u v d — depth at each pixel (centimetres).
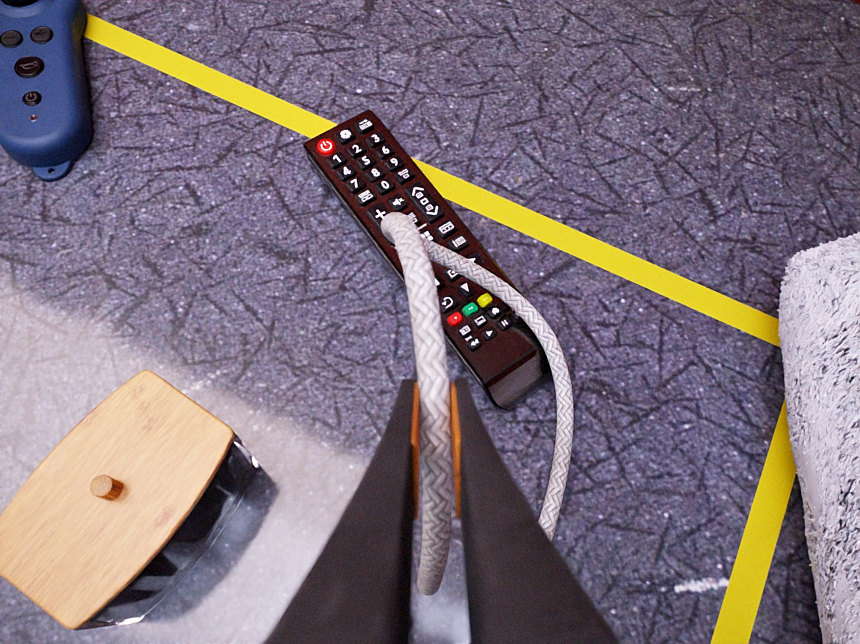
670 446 36.4
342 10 45.9
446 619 32.5
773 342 39.1
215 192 40.0
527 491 35.0
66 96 39.2
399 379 36.7
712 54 46.8
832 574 29.7
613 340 38.4
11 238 38.0
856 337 31.1
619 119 44.2
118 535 26.0
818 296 33.0
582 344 38.2
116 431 27.4
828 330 32.2
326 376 36.4
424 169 41.7
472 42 45.7
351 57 44.5
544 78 45.0
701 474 36.0
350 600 10.0
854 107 46.0
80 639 31.0
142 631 31.3
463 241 37.4
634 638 32.8
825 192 43.2
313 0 46.0
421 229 37.8
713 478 35.9
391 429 15.8
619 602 33.3
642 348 38.4
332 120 42.5
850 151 44.6
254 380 36.0
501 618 9.6
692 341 38.8
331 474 34.5
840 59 47.5
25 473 33.5
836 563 29.5
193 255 38.4
